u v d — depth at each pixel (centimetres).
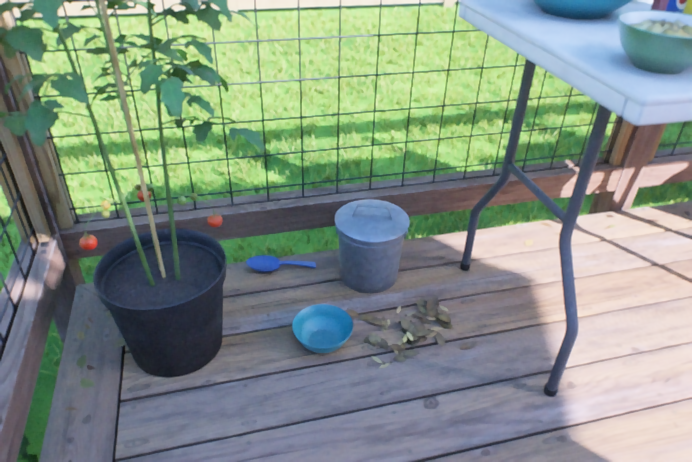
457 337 138.0
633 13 86.6
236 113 347.4
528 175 172.7
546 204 115.2
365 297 149.3
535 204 259.6
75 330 136.7
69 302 153.8
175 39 86.8
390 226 142.4
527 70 115.7
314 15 551.9
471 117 346.7
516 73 426.6
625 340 138.7
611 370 130.5
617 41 95.5
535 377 128.1
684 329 142.5
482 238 173.4
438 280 156.0
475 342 135.8
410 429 115.8
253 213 152.8
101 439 112.1
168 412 117.8
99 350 131.6
